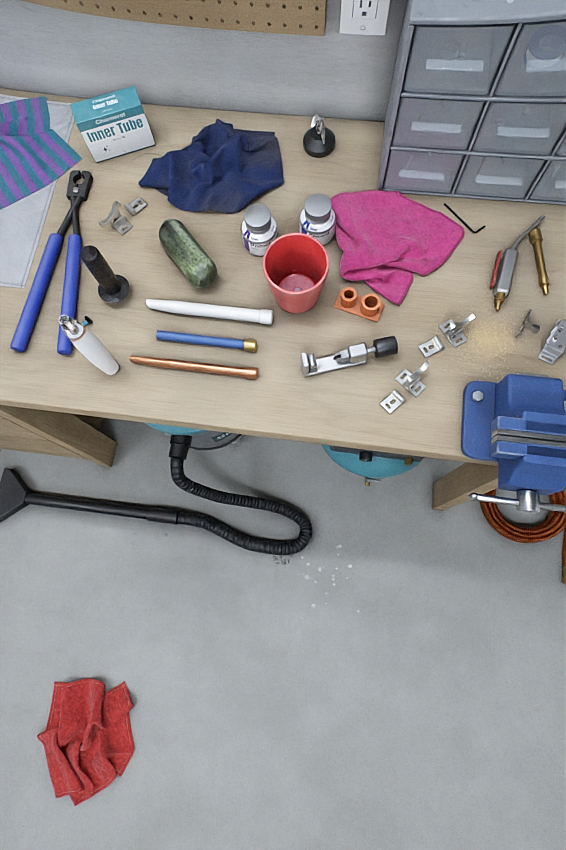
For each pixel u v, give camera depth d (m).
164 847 1.465
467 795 1.463
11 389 0.877
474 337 0.863
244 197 0.948
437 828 1.446
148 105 1.032
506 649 1.557
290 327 0.885
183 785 1.500
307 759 1.503
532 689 1.526
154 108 1.029
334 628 1.595
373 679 1.551
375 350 0.837
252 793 1.486
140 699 1.567
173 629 1.617
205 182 0.967
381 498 1.698
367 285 0.900
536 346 0.854
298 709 1.539
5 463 1.793
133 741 1.537
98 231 0.956
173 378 0.869
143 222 0.957
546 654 1.549
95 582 1.668
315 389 0.851
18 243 0.956
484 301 0.881
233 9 0.818
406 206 0.937
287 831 1.459
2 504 1.714
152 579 1.661
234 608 1.625
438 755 1.490
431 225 0.919
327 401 0.845
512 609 1.587
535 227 0.915
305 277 0.902
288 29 0.833
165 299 0.911
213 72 0.950
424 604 1.602
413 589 1.616
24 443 1.531
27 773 1.531
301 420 0.838
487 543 1.644
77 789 1.482
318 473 1.731
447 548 1.645
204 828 1.470
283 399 0.849
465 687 1.535
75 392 0.870
